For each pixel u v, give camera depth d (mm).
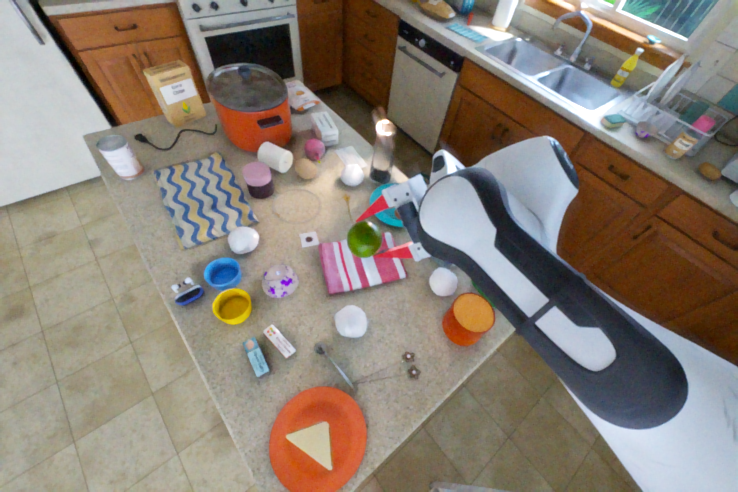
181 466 1321
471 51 1857
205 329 760
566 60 1942
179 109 1127
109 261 1799
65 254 1790
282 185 1059
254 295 824
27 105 1646
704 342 1783
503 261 249
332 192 1069
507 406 1621
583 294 209
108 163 1018
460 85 2060
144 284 1748
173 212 935
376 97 2764
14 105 1616
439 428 1524
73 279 1714
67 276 1719
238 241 849
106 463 1296
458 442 1500
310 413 683
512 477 1446
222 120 1057
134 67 1931
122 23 1766
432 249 307
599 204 1734
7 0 1384
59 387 1425
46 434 1325
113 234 1901
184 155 1081
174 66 1053
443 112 2267
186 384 1495
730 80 1550
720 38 1510
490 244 260
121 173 968
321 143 1116
